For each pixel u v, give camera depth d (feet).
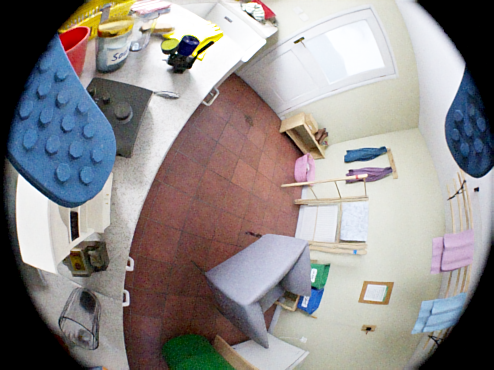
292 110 6.598
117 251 0.482
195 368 1.298
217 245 4.072
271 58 4.289
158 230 2.955
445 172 1.770
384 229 4.077
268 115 6.633
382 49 1.886
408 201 3.552
